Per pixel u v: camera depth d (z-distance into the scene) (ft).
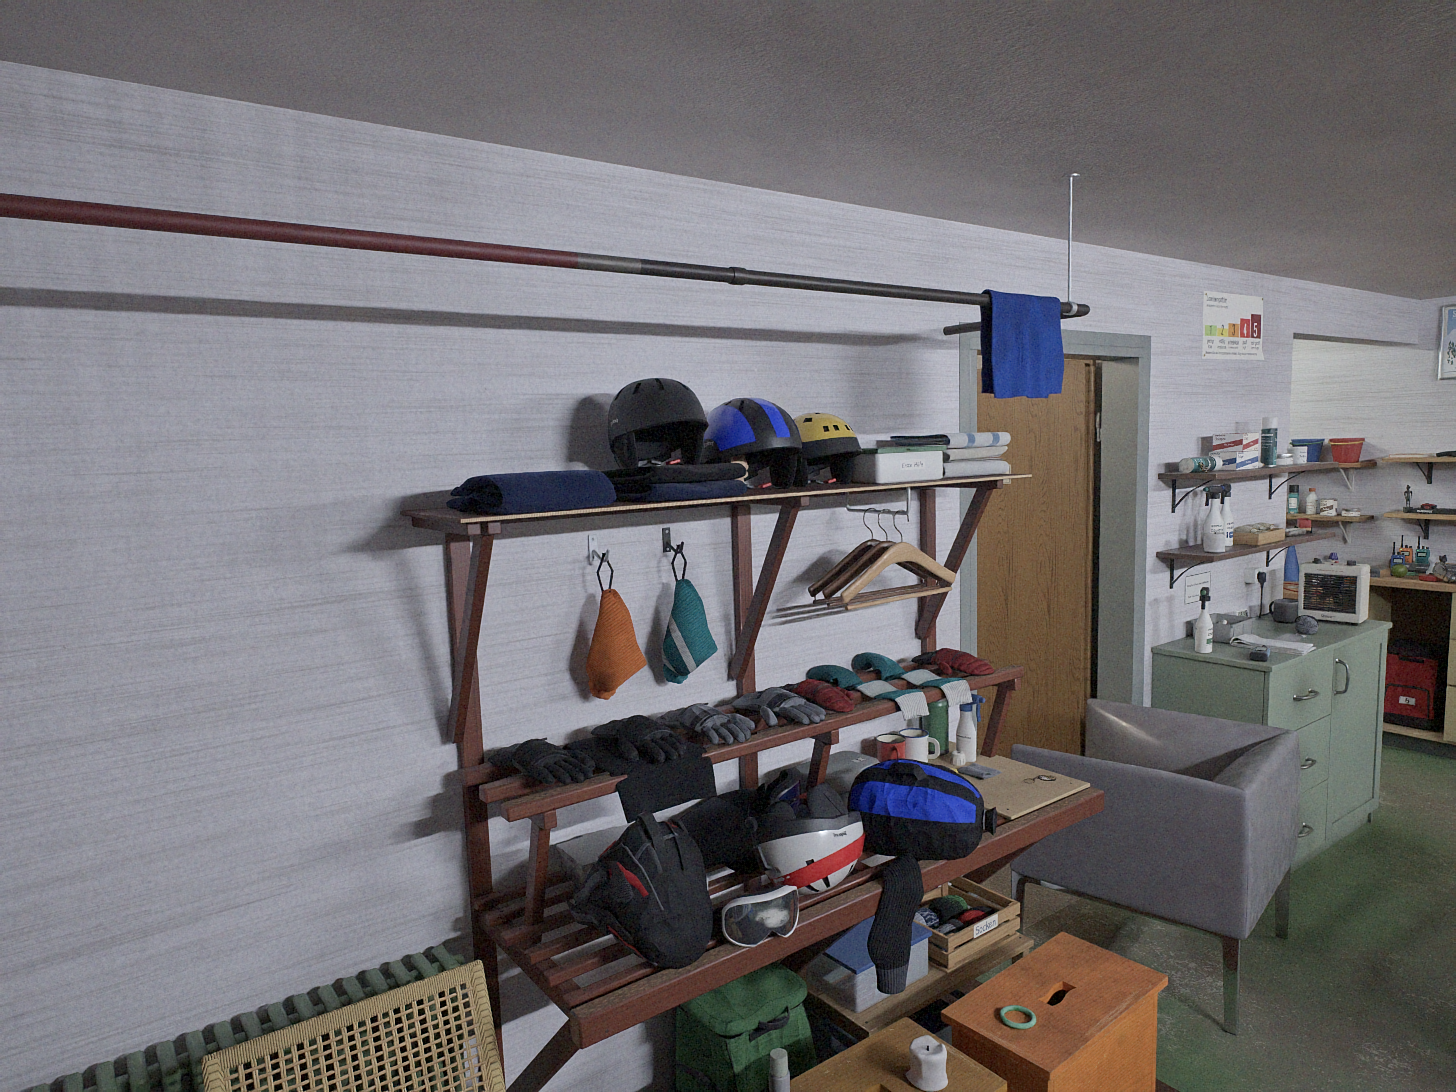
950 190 7.895
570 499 5.525
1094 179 7.699
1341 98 5.958
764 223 7.692
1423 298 16.113
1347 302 14.545
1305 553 18.185
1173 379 11.670
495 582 6.536
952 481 7.693
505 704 6.652
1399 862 11.962
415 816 6.324
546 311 6.607
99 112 4.996
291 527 5.721
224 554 5.514
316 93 5.310
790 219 7.851
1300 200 8.670
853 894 6.363
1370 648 12.554
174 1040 5.555
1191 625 12.415
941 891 9.075
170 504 5.331
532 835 5.952
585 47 4.816
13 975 5.063
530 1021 6.968
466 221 6.218
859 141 6.501
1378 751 12.947
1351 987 9.362
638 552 7.214
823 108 5.825
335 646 5.929
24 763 5.020
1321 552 17.956
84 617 5.129
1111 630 11.790
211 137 5.312
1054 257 10.039
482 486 5.743
